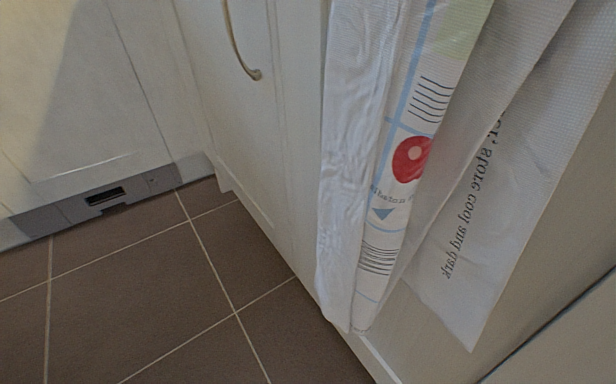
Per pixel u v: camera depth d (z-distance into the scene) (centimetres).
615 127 13.6
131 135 98.7
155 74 92.6
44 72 77.8
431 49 13.8
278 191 56.9
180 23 72.2
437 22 13.2
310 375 67.1
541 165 13.0
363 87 18.2
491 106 13.7
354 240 25.5
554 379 20.9
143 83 92.0
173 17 72.8
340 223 26.3
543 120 12.4
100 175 99.1
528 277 20.3
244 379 66.8
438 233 21.0
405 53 14.9
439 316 23.9
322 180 26.8
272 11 33.2
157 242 99.9
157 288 85.9
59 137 87.3
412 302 33.8
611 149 14.0
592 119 14.1
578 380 19.4
